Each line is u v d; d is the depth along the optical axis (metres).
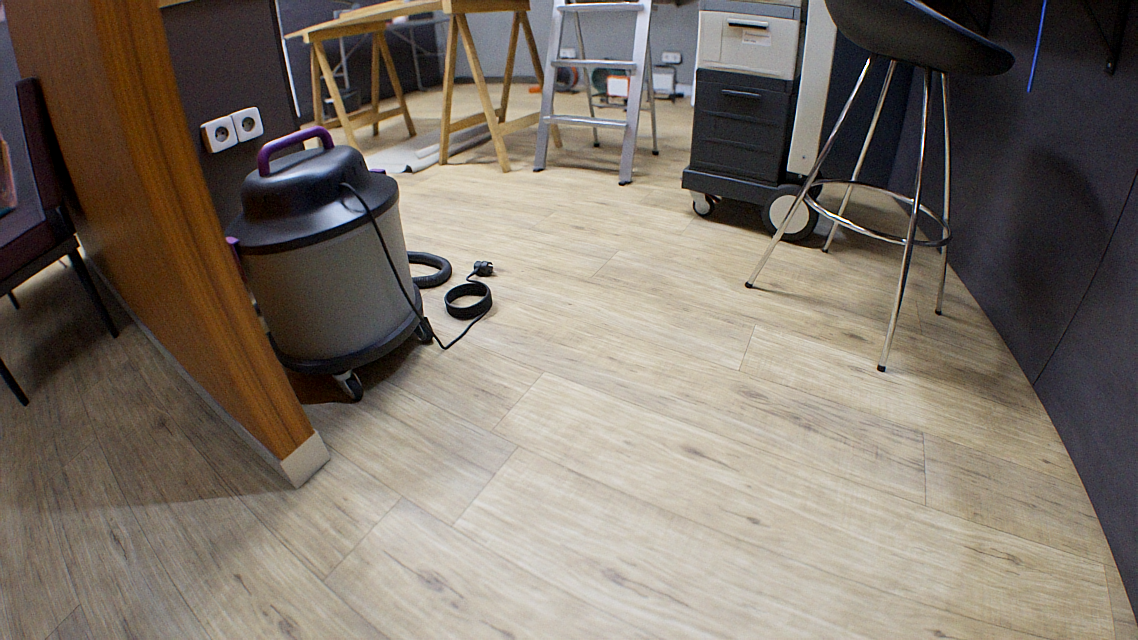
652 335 1.037
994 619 0.449
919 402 0.819
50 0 0.345
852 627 0.501
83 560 0.555
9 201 1.530
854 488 0.680
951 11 1.119
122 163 0.403
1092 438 0.575
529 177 1.956
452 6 1.621
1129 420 0.477
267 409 0.637
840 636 0.495
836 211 1.634
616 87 3.166
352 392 0.877
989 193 1.042
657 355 0.982
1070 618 0.399
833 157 1.874
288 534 0.655
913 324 1.034
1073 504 0.552
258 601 0.558
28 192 1.941
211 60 0.875
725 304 1.127
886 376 0.889
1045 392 0.757
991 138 1.006
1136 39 0.377
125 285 0.934
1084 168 0.618
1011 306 0.931
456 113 3.405
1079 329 0.655
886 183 1.847
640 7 1.547
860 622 0.504
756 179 1.350
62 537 0.582
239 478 0.739
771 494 0.692
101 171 0.512
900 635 0.475
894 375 0.889
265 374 0.620
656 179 1.894
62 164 0.907
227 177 1.039
